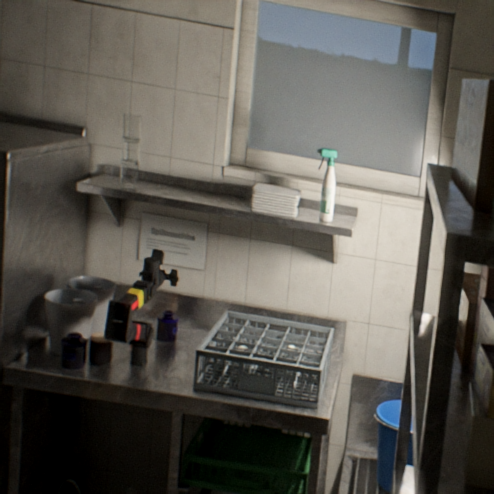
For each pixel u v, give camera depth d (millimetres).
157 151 3474
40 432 3264
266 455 3281
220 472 3087
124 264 3537
